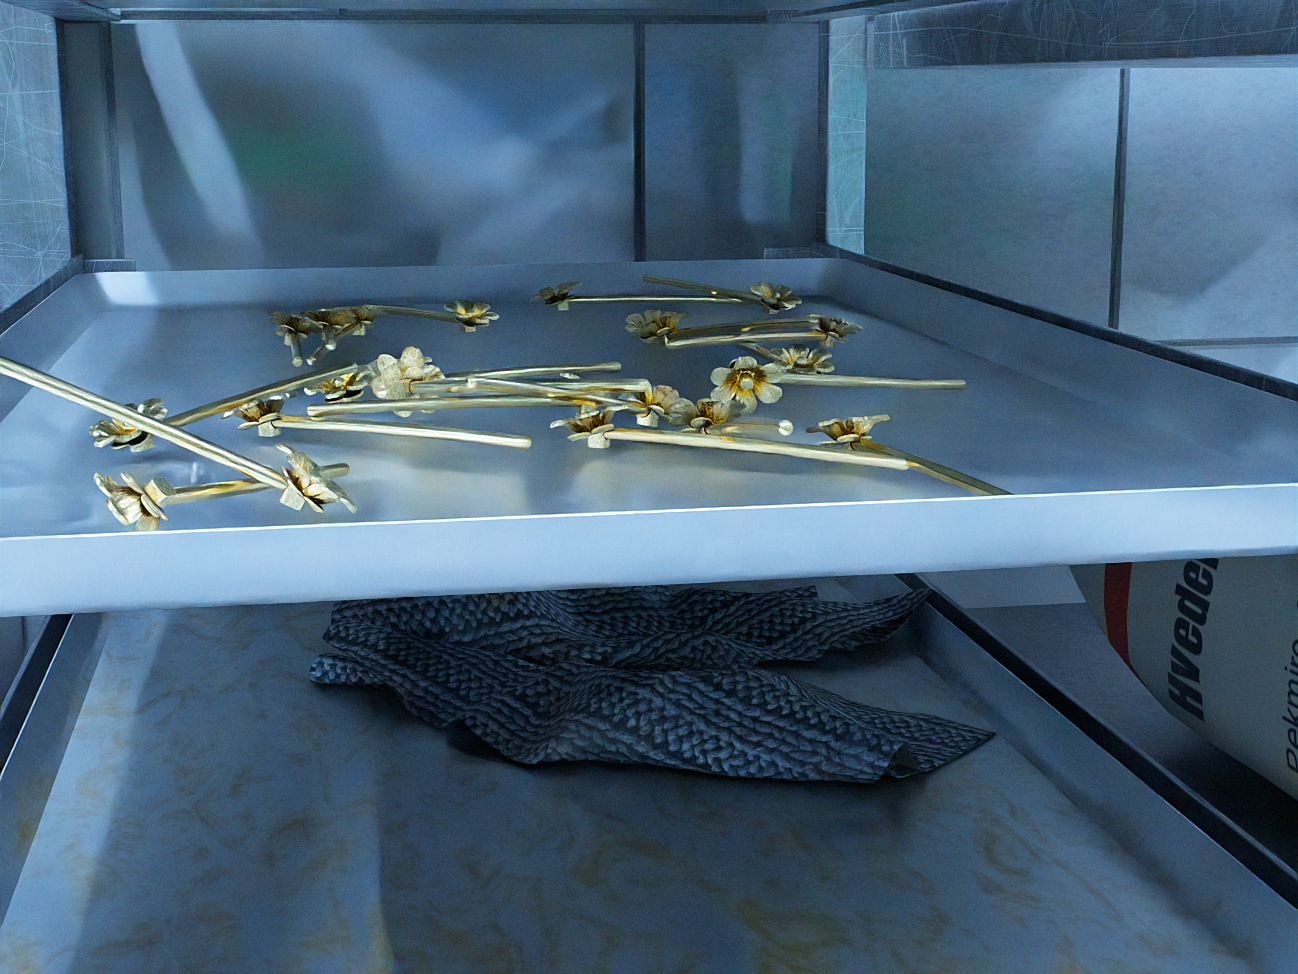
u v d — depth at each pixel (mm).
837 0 895
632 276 1009
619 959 579
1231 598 813
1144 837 658
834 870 644
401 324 901
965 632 881
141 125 1070
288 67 1077
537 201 1116
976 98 1149
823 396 686
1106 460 567
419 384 616
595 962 577
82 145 1067
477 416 648
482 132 1103
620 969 573
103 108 1065
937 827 681
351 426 581
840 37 1085
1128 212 1180
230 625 942
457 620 861
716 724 733
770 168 1136
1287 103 1183
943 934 595
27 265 1027
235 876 642
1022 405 665
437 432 566
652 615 906
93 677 859
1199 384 613
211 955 583
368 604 879
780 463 565
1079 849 661
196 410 591
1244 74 1174
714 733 730
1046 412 650
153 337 858
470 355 795
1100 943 589
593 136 1114
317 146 1089
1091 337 701
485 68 1096
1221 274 1198
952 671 852
